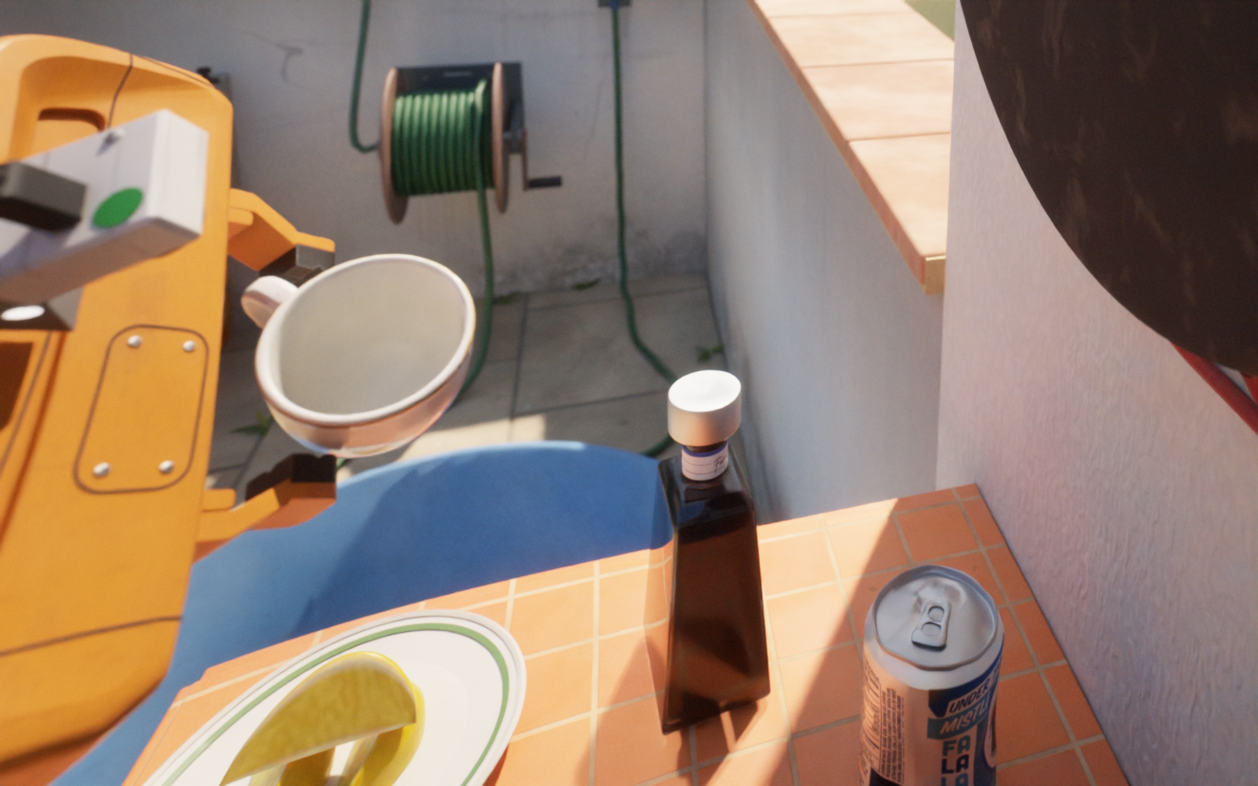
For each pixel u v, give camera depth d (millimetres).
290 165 2522
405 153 2287
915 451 966
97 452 308
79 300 313
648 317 2662
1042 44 459
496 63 2613
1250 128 313
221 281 359
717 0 2462
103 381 317
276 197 2528
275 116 2489
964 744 517
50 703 282
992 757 544
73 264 278
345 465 2104
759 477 1982
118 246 279
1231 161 324
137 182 283
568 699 618
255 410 2271
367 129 2558
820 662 644
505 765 584
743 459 2149
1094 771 587
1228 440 477
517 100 2647
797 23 1583
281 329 374
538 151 2699
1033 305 687
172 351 334
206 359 341
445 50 2575
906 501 783
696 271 2909
